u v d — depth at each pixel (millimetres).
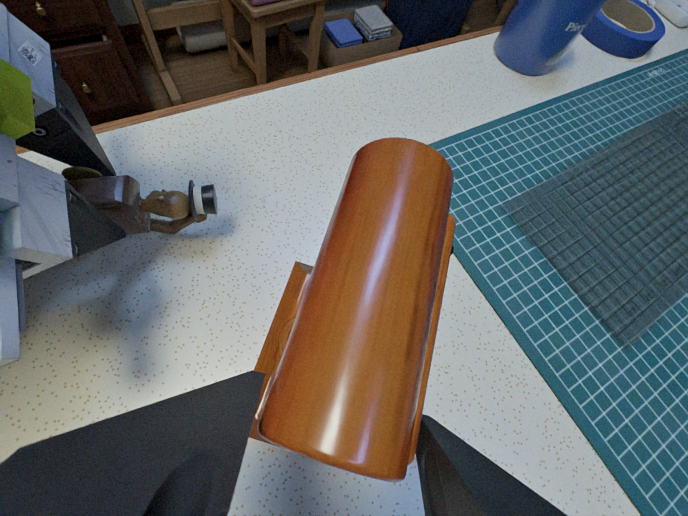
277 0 1155
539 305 276
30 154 269
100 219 186
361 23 1635
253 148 304
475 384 244
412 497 209
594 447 236
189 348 226
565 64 431
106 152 280
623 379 259
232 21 1391
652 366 268
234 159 296
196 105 315
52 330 219
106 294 233
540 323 269
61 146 191
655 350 274
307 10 1265
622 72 437
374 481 210
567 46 380
